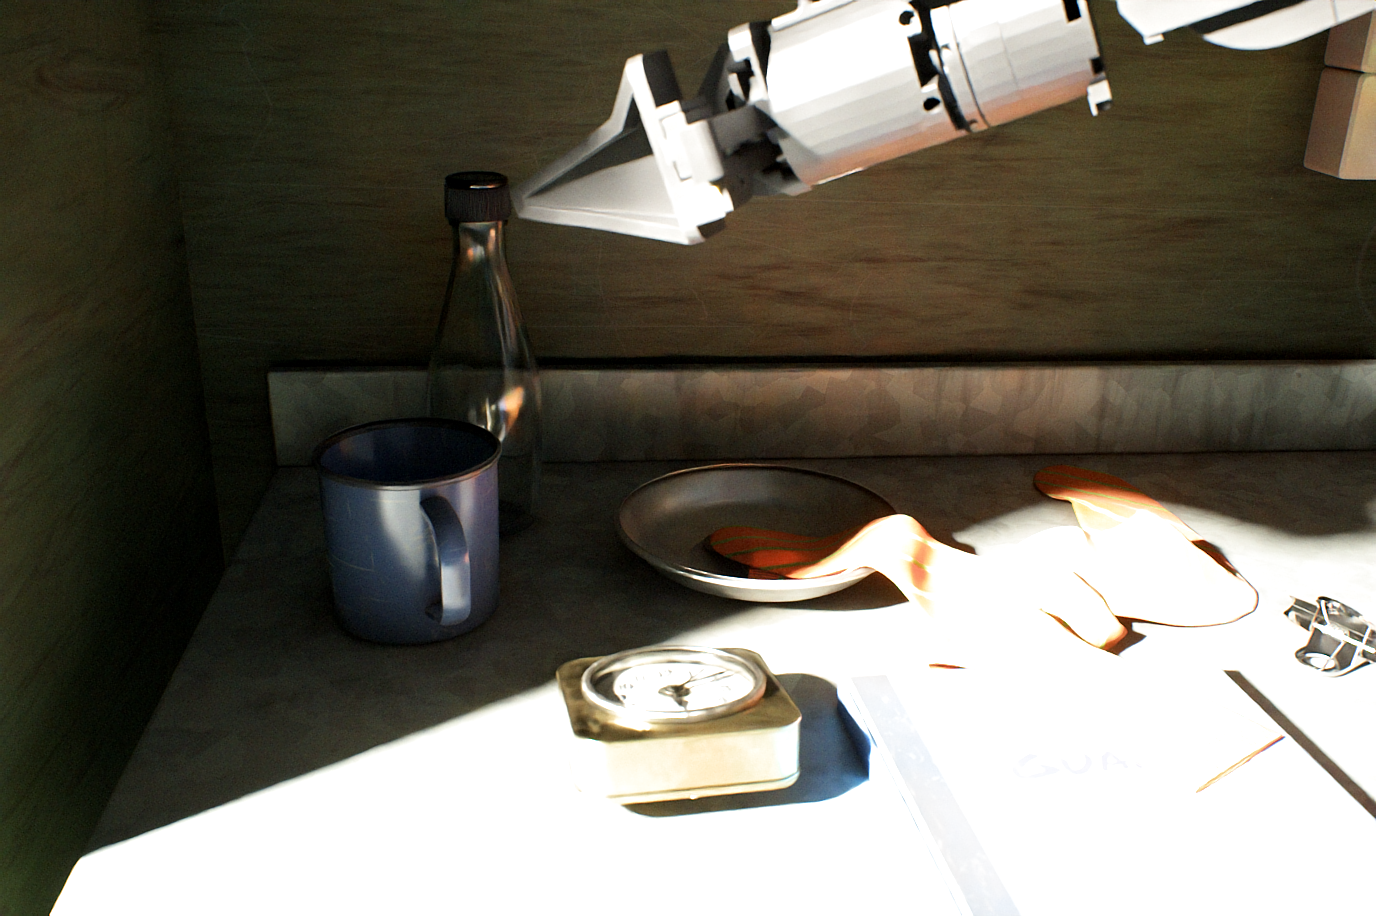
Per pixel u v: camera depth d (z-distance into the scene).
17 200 0.502
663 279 0.771
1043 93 0.415
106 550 0.596
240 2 0.689
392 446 0.621
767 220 0.764
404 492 0.549
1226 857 0.435
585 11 0.710
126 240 0.631
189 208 0.727
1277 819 0.455
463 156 0.732
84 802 0.564
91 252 0.583
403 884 0.436
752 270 0.775
